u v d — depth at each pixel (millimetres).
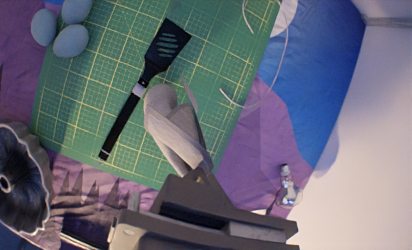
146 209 528
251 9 456
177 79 464
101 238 524
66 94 420
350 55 545
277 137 552
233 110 507
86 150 459
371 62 499
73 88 421
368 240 351
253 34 472
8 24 340
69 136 443
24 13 347
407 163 321
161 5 418
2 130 387
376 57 481
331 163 556
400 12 356
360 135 487
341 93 568
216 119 504
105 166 477
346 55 542
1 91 376
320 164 595
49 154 444
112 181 492
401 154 345
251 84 500
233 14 452
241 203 580
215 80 481
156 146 491
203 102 488
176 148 175
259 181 574
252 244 106
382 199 360
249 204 587
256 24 467
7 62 364
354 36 534
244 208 587
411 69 350
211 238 100
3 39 346
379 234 329
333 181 527
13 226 367
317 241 492
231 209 117
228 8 447
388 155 382
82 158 461
